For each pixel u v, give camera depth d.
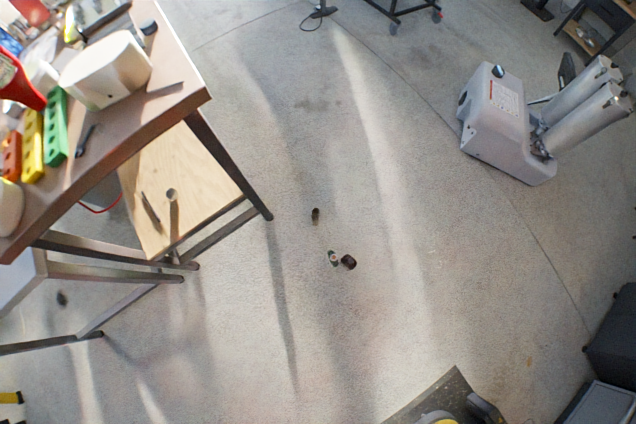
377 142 1.320
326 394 0.967
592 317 0.980
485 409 0.771
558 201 1.202
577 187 1.226
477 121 1.033
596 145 1.325
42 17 0.489
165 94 0.345
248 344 1.040
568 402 0.846
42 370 0.936
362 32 1.595
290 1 1.737
